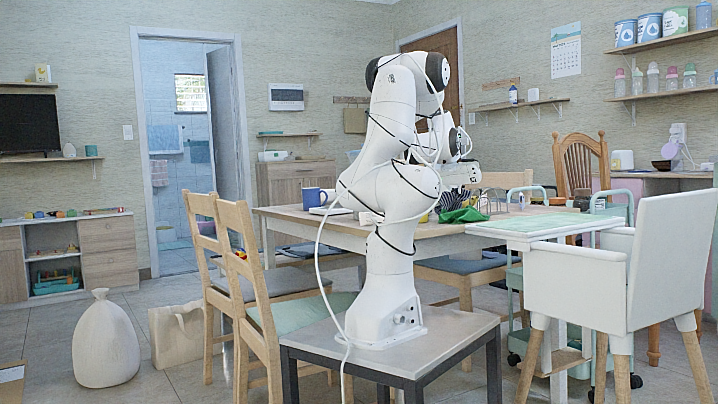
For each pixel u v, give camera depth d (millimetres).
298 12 5011
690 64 3024
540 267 1304
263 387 2226
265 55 4872
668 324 2738
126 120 4310
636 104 3323
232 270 1762
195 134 6947
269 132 4781
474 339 1180
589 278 1185
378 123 1199
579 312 1216
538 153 4031
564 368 1450
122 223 3973
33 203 4017
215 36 4621
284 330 1555
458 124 4794
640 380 2029
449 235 1602
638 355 2361
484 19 4391
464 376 2233
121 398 2188
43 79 3892
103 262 3923
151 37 4419
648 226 1096
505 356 2426
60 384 2363
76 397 2220
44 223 4047
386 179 1166
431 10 4973
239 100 4762
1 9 3845
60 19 4035
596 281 1170
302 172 4772
